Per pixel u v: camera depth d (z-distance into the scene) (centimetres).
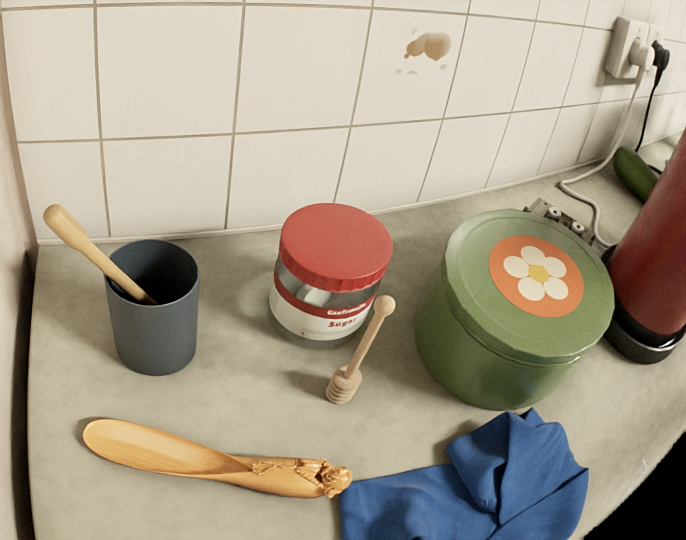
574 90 48.2
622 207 45.9
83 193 38.5
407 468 21.2
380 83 40.3
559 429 18.6
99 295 35.2
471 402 25.2
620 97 52.6
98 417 24.8
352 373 26.0
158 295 32.7
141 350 27.1
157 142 37.9
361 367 29.9
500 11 40.1
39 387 26.2
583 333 21.8
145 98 36.1
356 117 41.2
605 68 48.3
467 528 14.8
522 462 17.9
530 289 26.8
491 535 13.4
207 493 20.3
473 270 29.3
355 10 36.8
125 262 30.2
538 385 22.1
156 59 34.9
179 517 18.5
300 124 40.2
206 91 36.9
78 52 33.4
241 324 33.8
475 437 21.8
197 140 38.6
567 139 52.0
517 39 42.1
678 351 20.8
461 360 25.8
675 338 21.6
